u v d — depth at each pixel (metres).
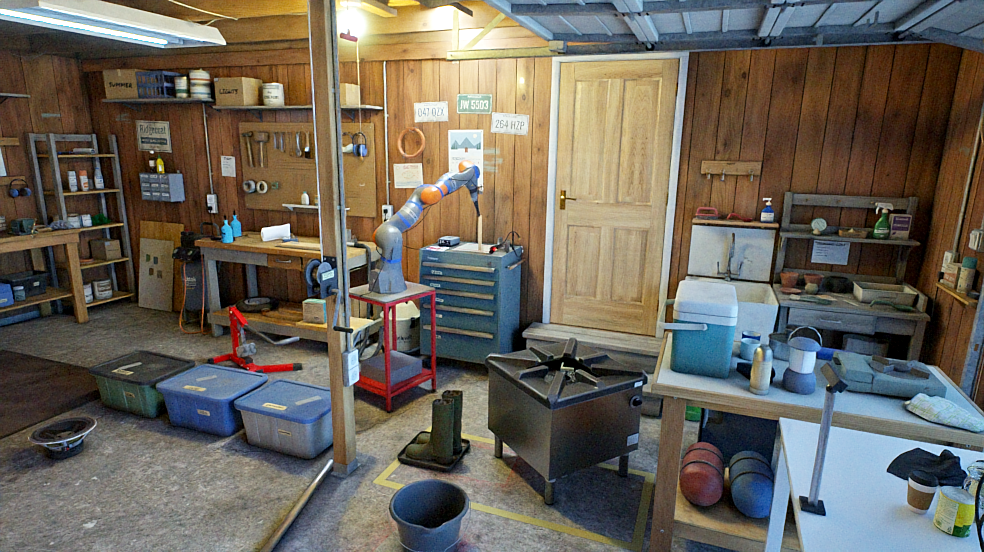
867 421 2.017
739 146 3.819
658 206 4.090
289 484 2.988
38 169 5.479
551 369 3.371
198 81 5.049
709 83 3.804
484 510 2.803
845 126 3.579
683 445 3.445
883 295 3.349
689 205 4.012
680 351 2.362
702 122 3.870
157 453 3.259
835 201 3.649
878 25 2.430
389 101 4.678
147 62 5.495
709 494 2.467
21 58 5.312
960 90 3.268
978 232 2.792
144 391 3.592
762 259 3.910
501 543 2.576
